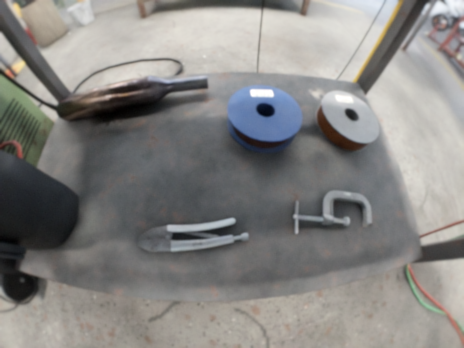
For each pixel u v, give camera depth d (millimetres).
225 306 517
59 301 483
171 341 463
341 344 440
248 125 439
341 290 523
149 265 361
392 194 423
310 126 510
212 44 1081
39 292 484
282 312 505
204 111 528
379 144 491
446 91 1083
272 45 1086
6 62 985
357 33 1322
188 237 388
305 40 1147
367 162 464
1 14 214
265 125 440
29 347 372
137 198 422
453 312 404
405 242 367
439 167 722
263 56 1022
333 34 1243
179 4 1481
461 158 755
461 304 409
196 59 1005
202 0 1518
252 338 471
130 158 466
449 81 1195
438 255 296
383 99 914
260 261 368
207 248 379
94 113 500
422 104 938
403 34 358
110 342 443
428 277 499
